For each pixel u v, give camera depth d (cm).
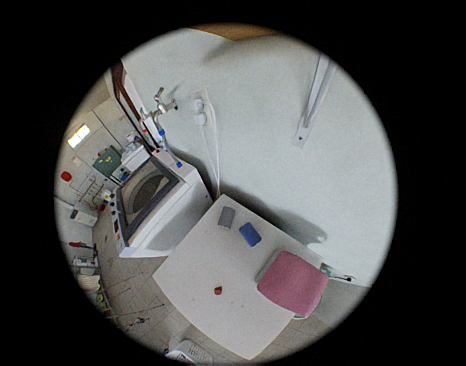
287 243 30.9
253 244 28.7
